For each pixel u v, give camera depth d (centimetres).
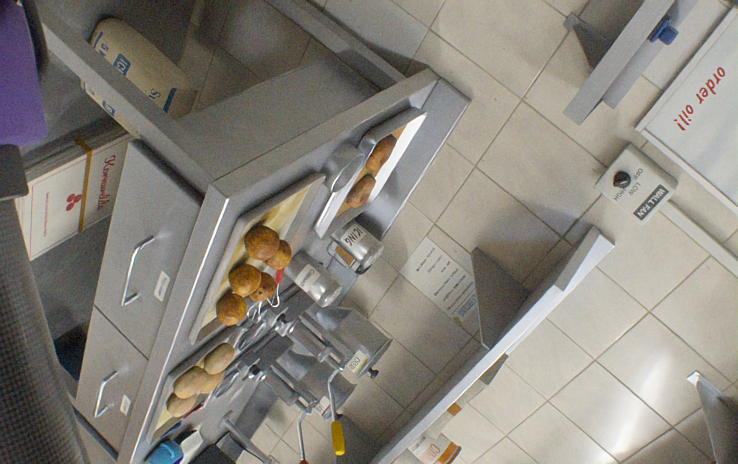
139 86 145.2
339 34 151.2
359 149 134.0
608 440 168.7
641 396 157.9
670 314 145.0
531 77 140.0
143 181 113.4
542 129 143.7
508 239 160.1
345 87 146.2
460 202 163.0
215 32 181.8
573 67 134.1
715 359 143.2
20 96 21.8
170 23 171.6
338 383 189.0
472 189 159.6
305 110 135.0
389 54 156.1
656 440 160.6
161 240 117.7
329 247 177.9
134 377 145.8
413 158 162.0
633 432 163.4
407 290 184.1
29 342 22.8
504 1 135.9
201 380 143.4
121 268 129.1
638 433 162.7
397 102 136.4
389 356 198.9
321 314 177.1
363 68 150.7
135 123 110.9
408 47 152.7
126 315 135.9
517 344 169.7
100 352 150.0
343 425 218.3
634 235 142.2
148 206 115.6
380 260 184.8
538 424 179.2
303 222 141.5
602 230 145.9
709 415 140.7
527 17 134.8
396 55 155.2
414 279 180.9
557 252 154.3
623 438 165.9
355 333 172.3
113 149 180.1
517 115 145.4
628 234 142.9
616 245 145.5
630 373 156.9
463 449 199.1
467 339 180.0
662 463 162.4
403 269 181.5
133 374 145.5
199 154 108.2
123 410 156.6
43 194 167.1
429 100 152.9
